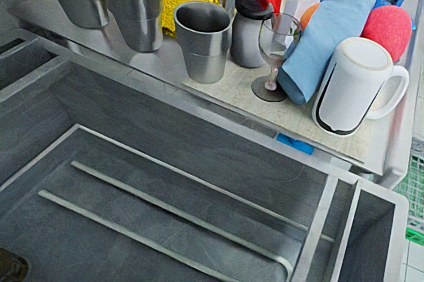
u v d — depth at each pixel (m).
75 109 0.545
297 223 0.562
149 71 0.448
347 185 0.416
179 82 0.447
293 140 0.918
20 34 0.441
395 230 0.383
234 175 0.513
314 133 0.440
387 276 0.345
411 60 0.578
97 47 0.454
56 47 0.442
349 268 0.491
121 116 0.502
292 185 0.469
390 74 0.368
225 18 0.413
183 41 0.386
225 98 0.444
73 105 0.536
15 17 0.473
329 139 0.439
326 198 0.384
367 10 0.472
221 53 0.405
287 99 0.470
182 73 0.460
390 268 0.352
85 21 0.459
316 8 0.477
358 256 0.471
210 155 0.492
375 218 0.453
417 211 1.349
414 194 1.540
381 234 0.412
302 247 0.344
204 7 0.413
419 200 1.525
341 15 0.451
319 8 0.453
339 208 0.469
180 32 0.378
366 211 0.448
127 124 0.516
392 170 0.412
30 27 0.499
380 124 0.486
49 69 0.411
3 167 0.496
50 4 0.486
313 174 0.426
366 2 0.476
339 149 0.432
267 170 0.462
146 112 0.464
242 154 0.454
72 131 0.585
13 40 0.434
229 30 0.392
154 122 0.478
